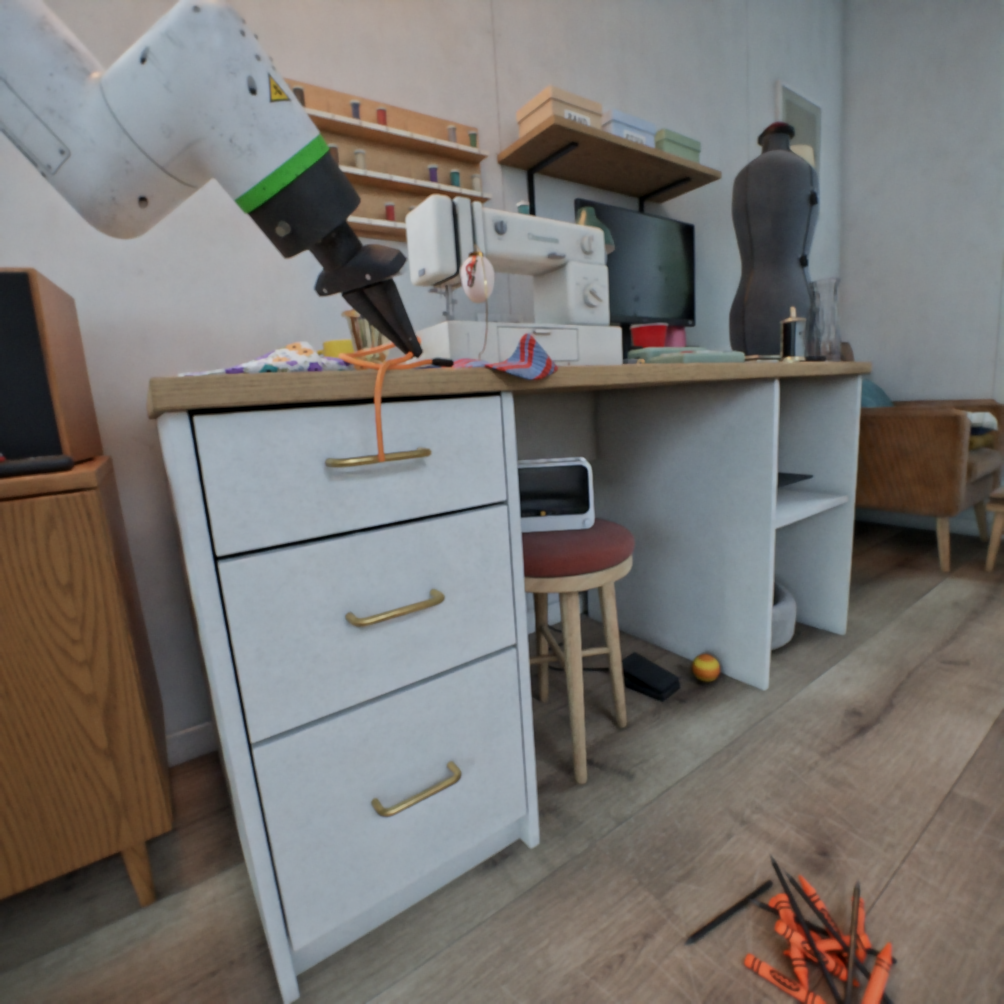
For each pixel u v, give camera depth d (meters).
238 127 0.419
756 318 1.605
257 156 0.434
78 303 0.906
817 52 2.193
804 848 0.781
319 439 0.559
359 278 0.533
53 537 0.596
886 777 0.908
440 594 0.638
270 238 0.496
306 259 1.119
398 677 0.647
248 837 0.564
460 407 0.653
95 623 0.629
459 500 0.668
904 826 0.802
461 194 1.249
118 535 0.785
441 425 0.641
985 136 1.980
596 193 1.563
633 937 0.670
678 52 1.698
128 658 0.653
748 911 0.691
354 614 0.604
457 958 0.658
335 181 0.479
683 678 1.287
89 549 0.618
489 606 0.715
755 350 1.640
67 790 0.629
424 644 0.663
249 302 1.065
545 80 1.412
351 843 0.635
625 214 1.425
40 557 0.591
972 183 2.040
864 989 0.582
